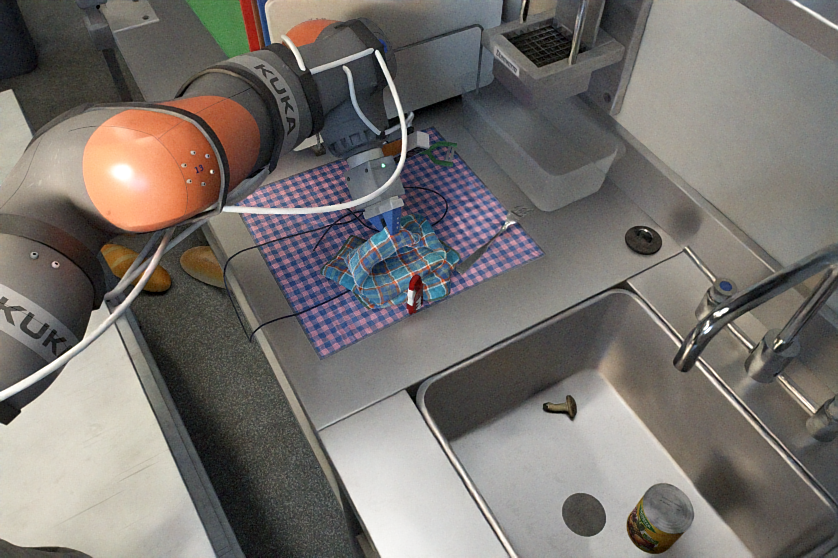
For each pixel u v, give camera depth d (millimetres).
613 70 1139
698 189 1103
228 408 1952
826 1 520
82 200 669
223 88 758
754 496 1018
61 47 3026
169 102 695
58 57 2980
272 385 2000
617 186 1250
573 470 1163
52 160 670
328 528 1748
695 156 1081
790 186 947
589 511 1120
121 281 720
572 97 1265
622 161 1210
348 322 1055
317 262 1127
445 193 1231
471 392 1090
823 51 515
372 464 915
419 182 1247
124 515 899
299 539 1730
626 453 1183
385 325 1052
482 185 1245
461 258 1137
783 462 934
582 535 1096
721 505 1102
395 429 947
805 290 981
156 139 644
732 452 1024
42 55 2987
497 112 1377
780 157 943
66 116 690
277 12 1059
